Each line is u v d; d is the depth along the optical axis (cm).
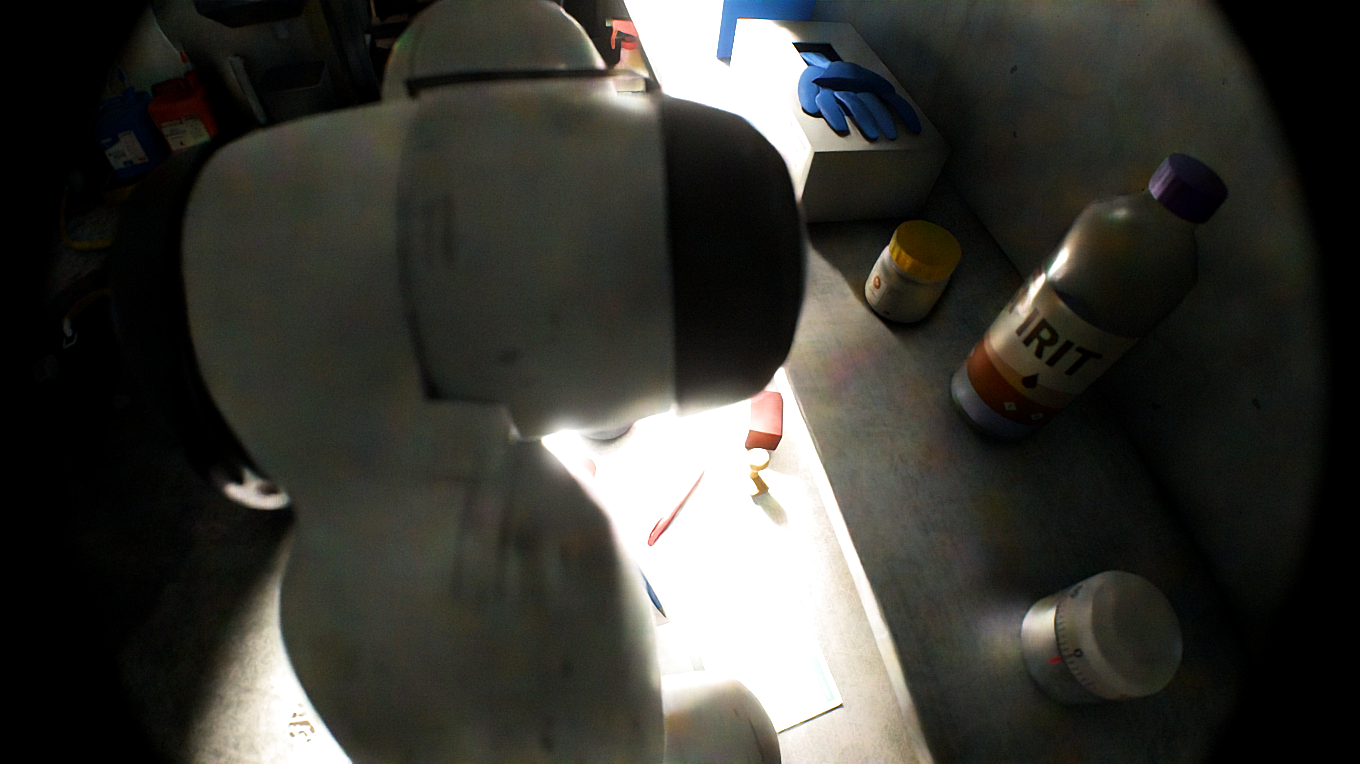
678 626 70.5
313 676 11.6
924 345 41.1
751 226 14.3
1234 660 29.4
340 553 12.5
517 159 13.6
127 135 211.9
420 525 12.8
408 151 13.7
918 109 46.6
